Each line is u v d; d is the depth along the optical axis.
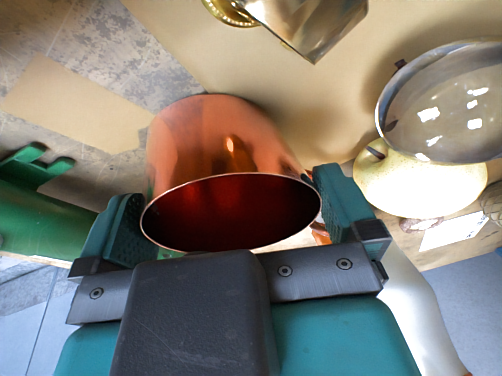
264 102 0.175
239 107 0.152
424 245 0.510
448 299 0.723
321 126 0.203
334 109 0.192
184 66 0.146
